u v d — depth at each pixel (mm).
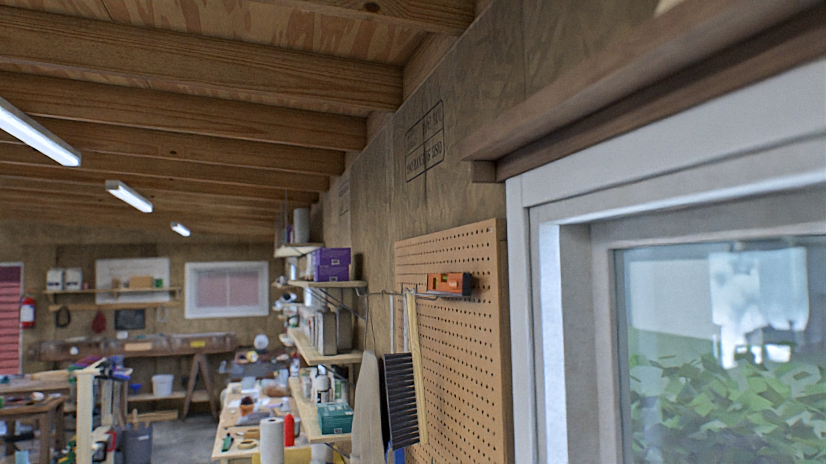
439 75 1390
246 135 2279
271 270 8499
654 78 598
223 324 8277
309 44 1693
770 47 478
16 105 2080
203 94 2224
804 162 470
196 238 8263
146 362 7986
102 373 4640
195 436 6856
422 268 1453
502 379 995
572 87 655
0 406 5064
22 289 7662
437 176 1410
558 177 826
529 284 933
